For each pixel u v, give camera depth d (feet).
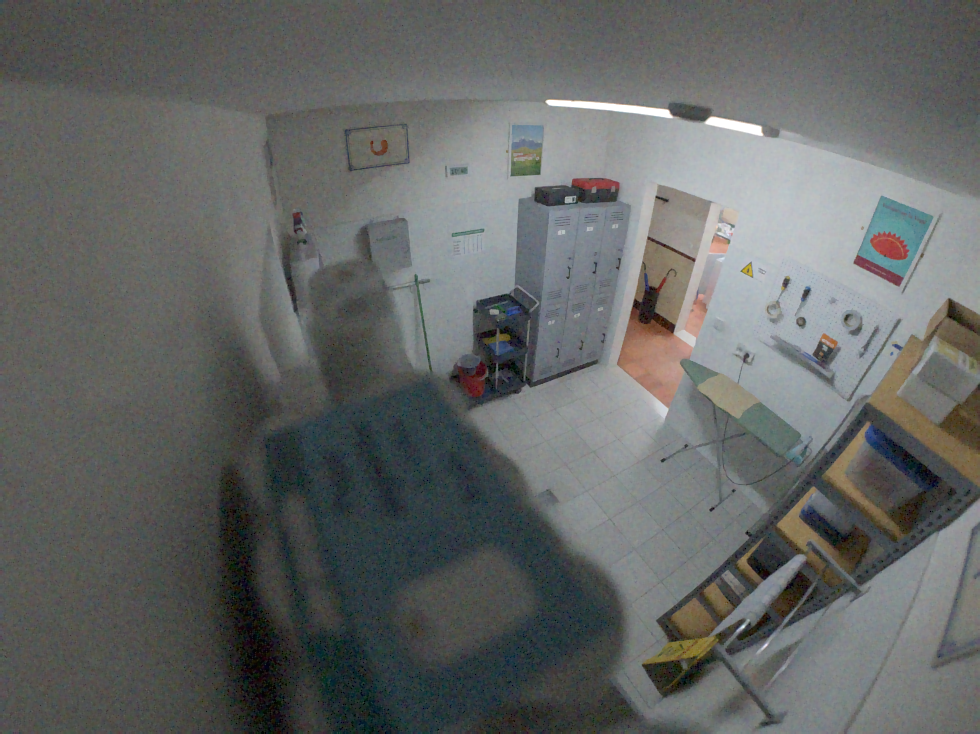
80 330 0.451
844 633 2.260
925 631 1.347
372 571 0.734
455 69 1.399
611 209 9.764
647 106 3.879
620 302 11.868
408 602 0.686
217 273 1.435
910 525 2.614
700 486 9.378
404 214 8.734
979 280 3.481
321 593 0.683
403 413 1.123
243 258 2.098
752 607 2.755
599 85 1.882
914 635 1.417
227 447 1.062
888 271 4.824
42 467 0.307
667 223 14.052
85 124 0.482
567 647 0.618
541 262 9.893
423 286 10.087
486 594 0.707
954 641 1.039
